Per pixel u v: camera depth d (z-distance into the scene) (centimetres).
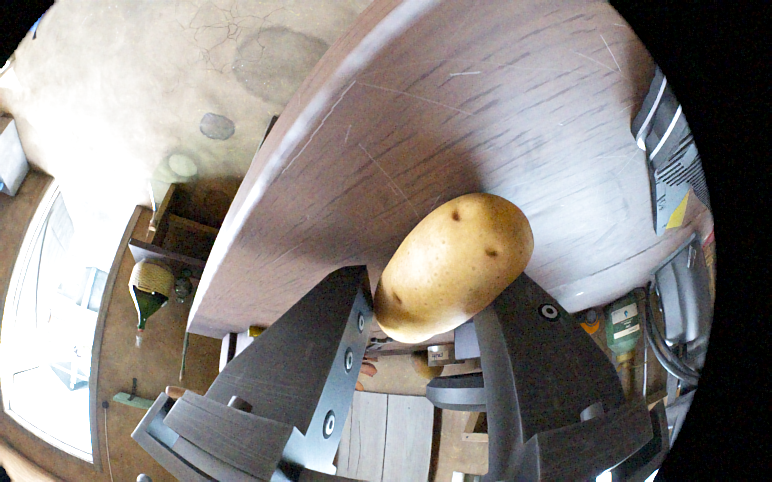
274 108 79.9
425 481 46.2
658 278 6.8
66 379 185.6
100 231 166.4
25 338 68.4
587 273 10.1
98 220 148.3
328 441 5.3
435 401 16.7
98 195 118.0
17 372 45.9
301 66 63.2
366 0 38.9
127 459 77.4
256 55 57.8
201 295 18.8
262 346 7.1
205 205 139.2
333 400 5.8
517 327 5.1
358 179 6.2
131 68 47.9
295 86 71.0
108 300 107.2
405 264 6.6
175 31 40.9
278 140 5.7
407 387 67.6
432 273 5.7
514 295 6.1
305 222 8.2
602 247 7.1
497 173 5.2
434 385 17.8
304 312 8.2
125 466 73.7
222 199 134.1
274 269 12.2
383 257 10.3
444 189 6.1
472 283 5.1
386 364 78.0
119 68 45.1
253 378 6.0
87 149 78.1
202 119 81.2
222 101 74.5
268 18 44.8
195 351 135.5
